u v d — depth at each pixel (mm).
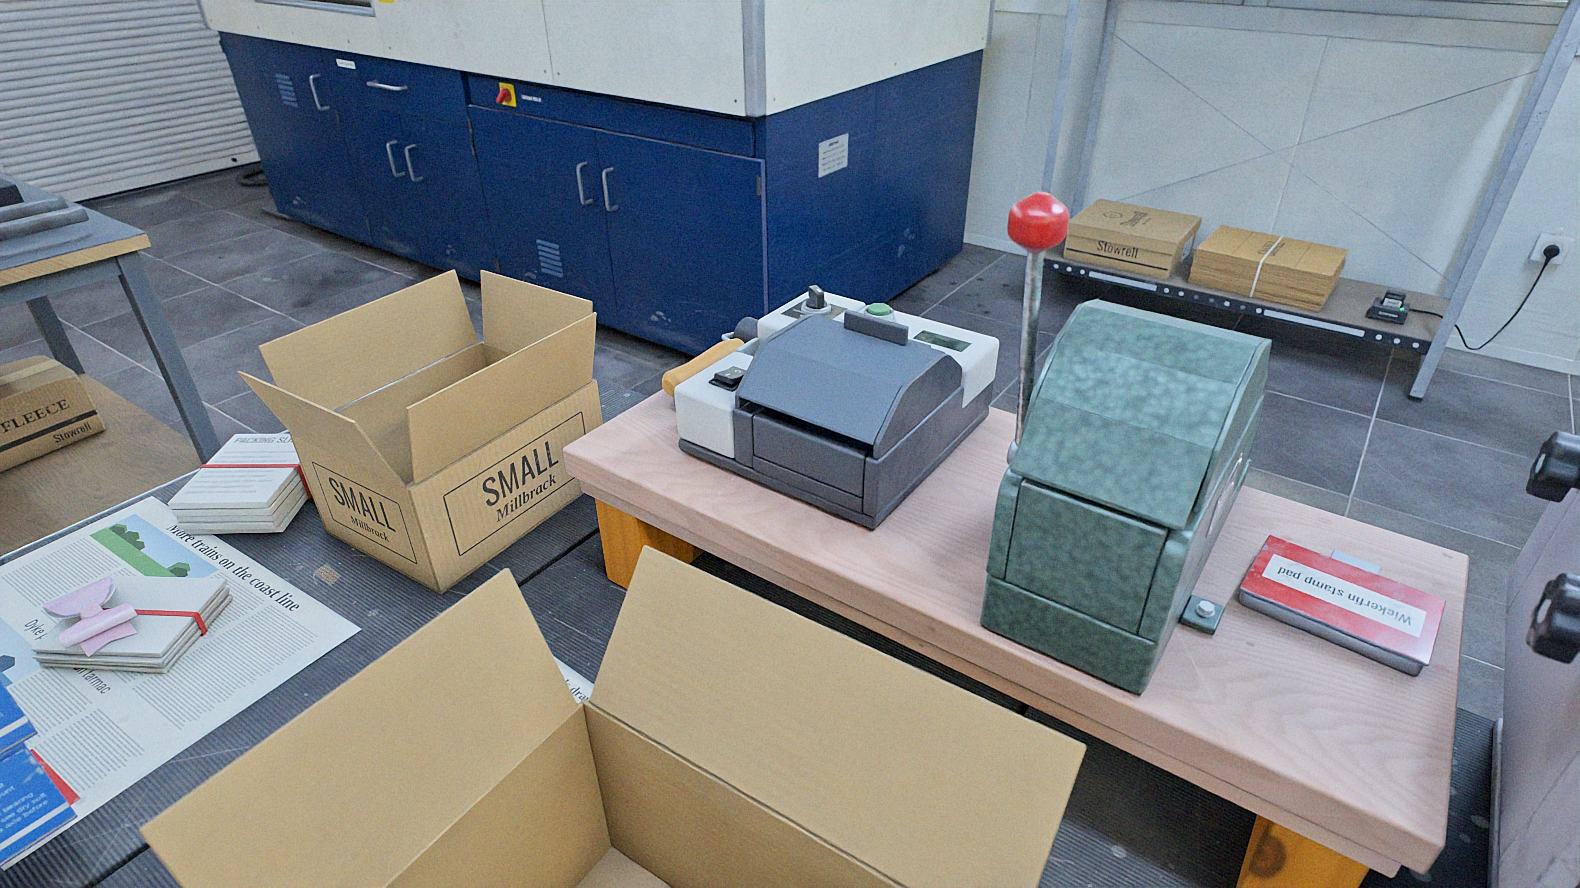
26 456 2010
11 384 1996
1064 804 429
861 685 482
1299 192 3136
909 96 2933
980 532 707
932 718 462
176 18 4541
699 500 743
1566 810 424
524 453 920
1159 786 693
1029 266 523
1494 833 647
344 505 902
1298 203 3153
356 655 810
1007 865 435
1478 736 733
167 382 1886
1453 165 2851
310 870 431
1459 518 2259
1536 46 2602
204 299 3444
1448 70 2752
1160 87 3241
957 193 3485
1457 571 667
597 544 946
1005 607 593
